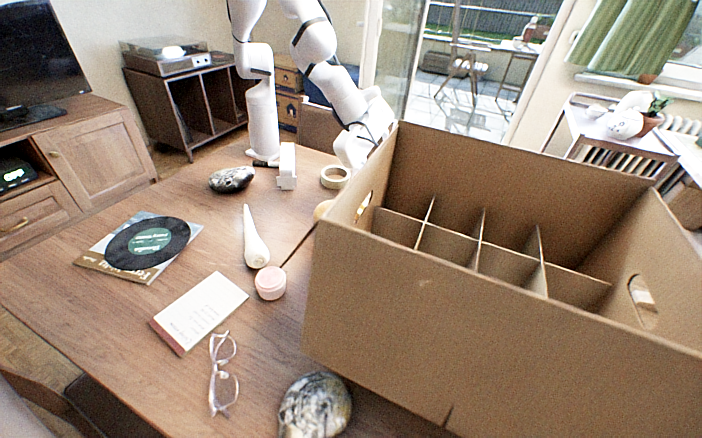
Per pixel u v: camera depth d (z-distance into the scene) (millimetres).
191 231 713
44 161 1483
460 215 660
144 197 810
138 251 650
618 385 280
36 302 552
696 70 1824
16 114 1479
